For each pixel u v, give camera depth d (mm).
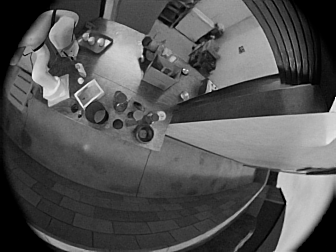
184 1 1155
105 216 703
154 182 1693
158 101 742
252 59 1008
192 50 2338
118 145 1402
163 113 689
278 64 172
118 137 587
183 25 1848
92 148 1180
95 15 337
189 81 918
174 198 1876
